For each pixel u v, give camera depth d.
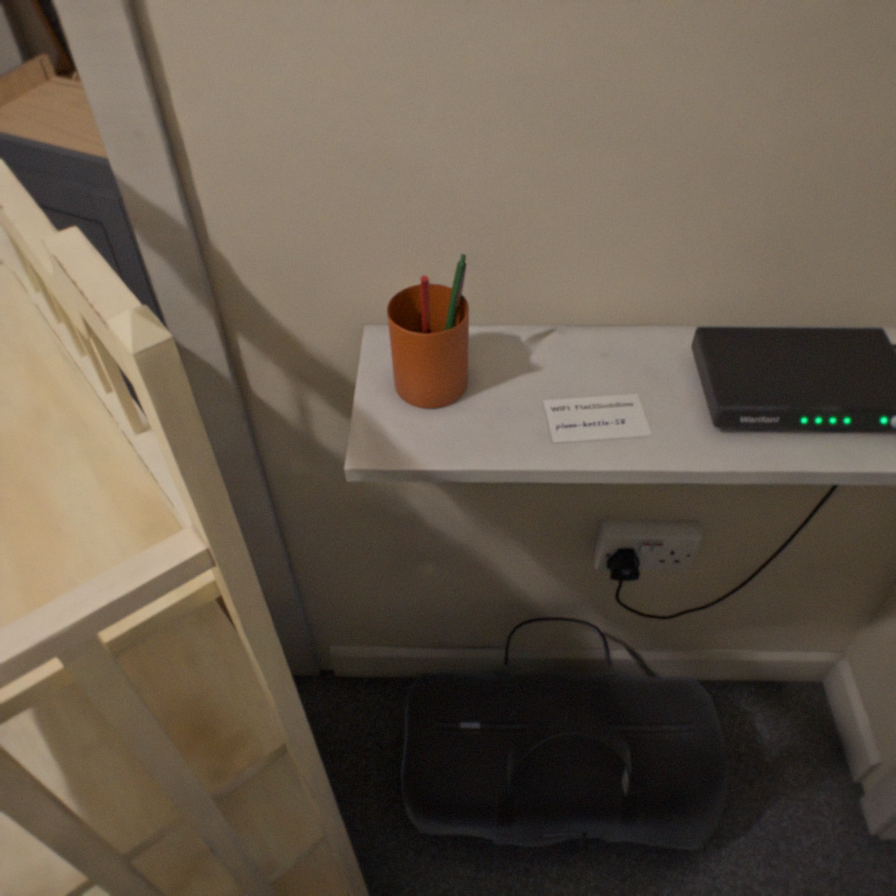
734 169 0.766
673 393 0.832
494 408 0.820
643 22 0.669
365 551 1.255
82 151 1.424
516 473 0.768
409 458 0.776
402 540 1.231
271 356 0.955
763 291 0.871
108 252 1.446
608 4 0.659
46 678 0.489
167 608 0.521
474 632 1.439
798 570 1.273
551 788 1.187
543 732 1.124
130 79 0.697
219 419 1.016
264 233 0.828
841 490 1.122
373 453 0.781
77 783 0.718
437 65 0.698
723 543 1.222
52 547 0.553
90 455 0.610
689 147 0.750
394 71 0.703
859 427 0.777
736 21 0.667
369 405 0.825
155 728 0.556
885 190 0.779
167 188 0.775
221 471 1.092
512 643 1.467
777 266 0.847
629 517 1.177
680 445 0.783
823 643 1.447
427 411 0.819
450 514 1.180
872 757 1.345
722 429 0.797
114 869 0.638
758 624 1.401
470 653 1.482
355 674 1.541
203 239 0.835
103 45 0.676
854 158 0.755
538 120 0.733
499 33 0.677
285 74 0.706
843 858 1.319
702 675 1.521
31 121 1.506
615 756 1.201
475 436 0.794
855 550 1.230
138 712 0.532
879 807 1.311
